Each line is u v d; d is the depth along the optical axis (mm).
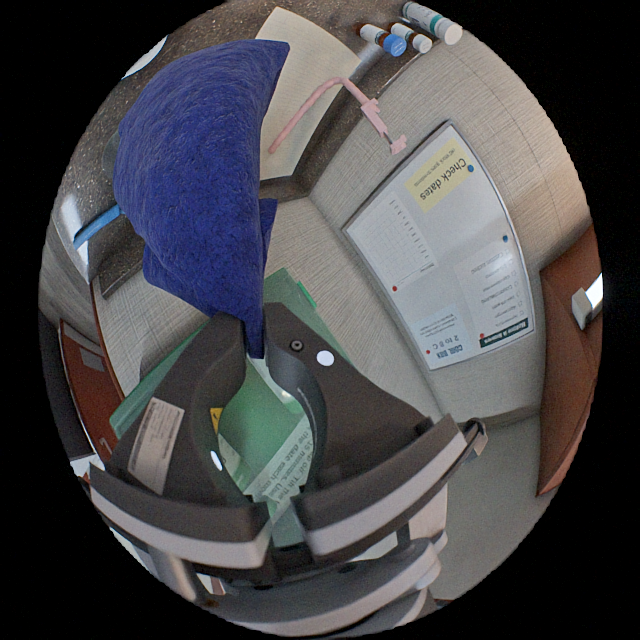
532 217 137
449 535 198
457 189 239
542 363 196
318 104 236
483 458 341
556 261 107
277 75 65
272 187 383
